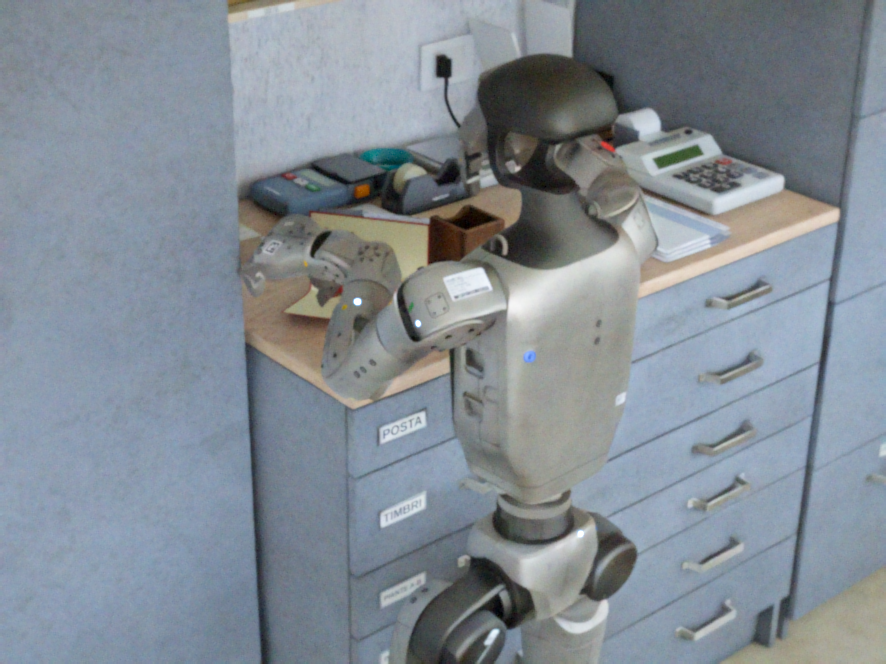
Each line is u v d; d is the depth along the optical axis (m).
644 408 2.327
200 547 2.121
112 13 1.755
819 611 2.969
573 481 1.774
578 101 1.564
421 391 2.001
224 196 1.944
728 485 2.551
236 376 2.057
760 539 2.676
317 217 2.149
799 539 2.783
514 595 1.810
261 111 2.471
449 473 2.092
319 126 2.557
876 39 2.384
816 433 2.682
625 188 1.791
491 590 1.806
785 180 2.576
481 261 1.635
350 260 1.840
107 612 2.054
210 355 2.017
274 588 2.228
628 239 1.713
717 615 2.671
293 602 2.195
